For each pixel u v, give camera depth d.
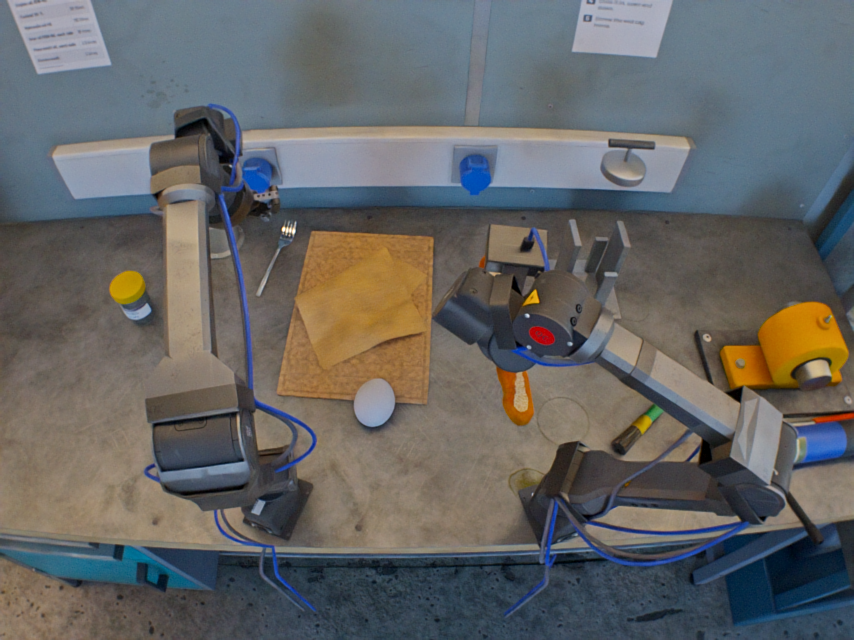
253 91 0.969
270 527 0.817
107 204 1.177
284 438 0.941
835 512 0.868
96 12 0.810
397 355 1.022
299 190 1.172
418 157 1.063
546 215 1.215
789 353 0.883
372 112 1.017
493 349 0.581
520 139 1.031
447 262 1.141
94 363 1.010
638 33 0.874
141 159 1.038
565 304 0.499
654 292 1.111
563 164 1.077
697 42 0.880
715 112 1.000
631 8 0.837
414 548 0.856
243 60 0.915
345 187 1.169
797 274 1.147
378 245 1.157
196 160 0.542
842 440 0.875
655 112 1.009
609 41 0.890
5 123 0.971
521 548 0.875
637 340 0.520
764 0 0.799
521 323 0.514
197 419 0.491
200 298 0.512
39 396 0.971
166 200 0.535
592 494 0.712
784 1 0.795
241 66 0.925
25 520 0.848
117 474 0.899
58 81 0.911
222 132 0.622
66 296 1.091
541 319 0.496
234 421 0.493
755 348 0.997
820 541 0.726
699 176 1.138
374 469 0.916
